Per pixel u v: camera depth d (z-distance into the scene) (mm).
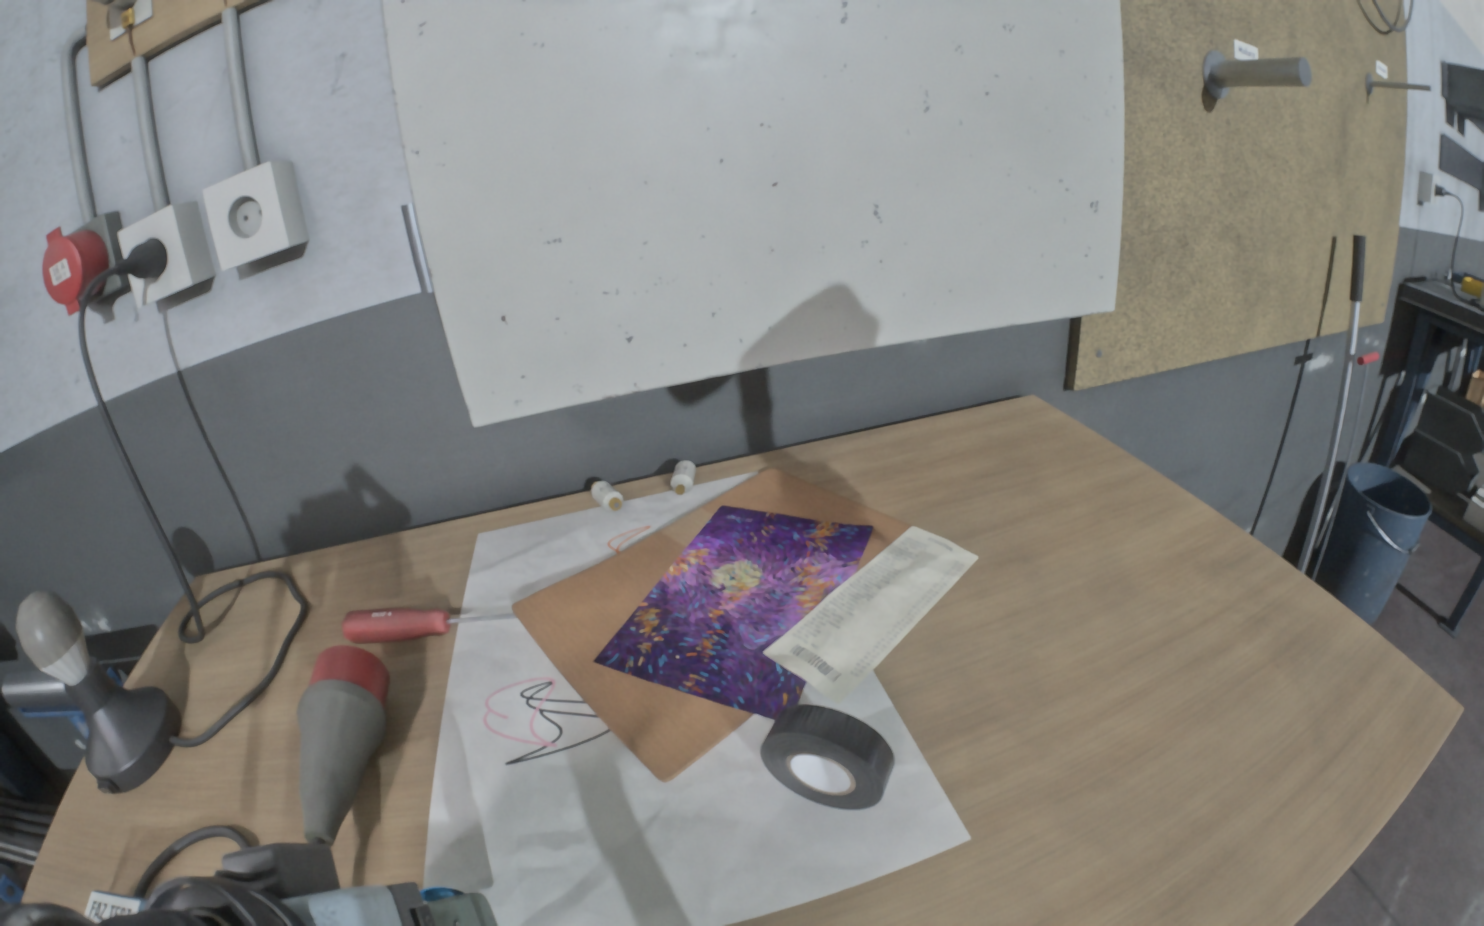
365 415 536
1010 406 697
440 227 326
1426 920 407
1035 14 351
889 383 683
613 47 306
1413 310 1041
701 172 356
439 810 291
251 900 101
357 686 318
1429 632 941
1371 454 1262
